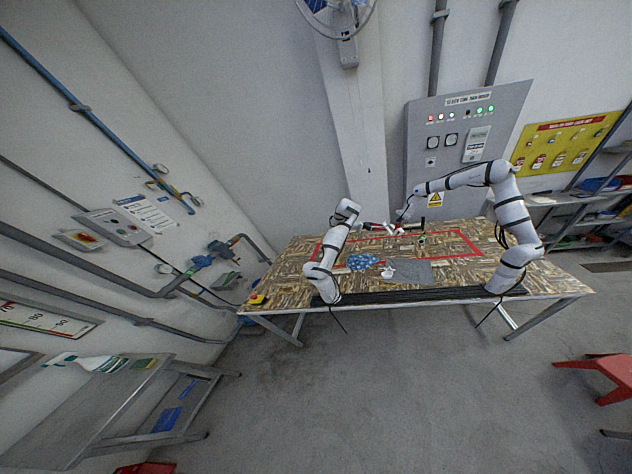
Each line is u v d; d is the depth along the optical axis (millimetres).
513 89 1183
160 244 1375
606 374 1052
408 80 1311
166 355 1052
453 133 1373
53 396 885
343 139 1438
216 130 1573
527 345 1452
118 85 1236
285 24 1127
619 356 1093
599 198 1645
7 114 846
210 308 1706
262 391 1427
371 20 992
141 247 1250
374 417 1204
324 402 1311
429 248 1346
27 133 890
